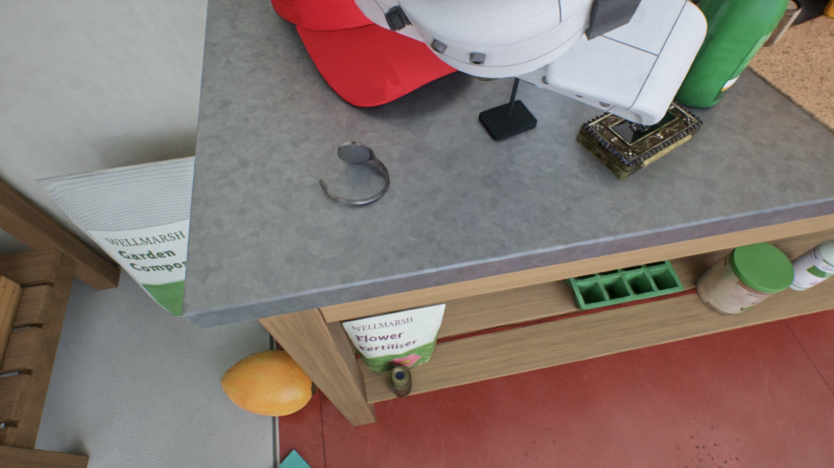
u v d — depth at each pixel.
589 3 0.145
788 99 0.390
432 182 0.346
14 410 0.812
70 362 1.077
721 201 0.333
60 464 0.884
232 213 0.332
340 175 0.350
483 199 0.337
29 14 0.640
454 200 0.336
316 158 0.360
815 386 1.031
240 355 1.082
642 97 0.206
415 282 0.316
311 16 0.387
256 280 0.303
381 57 0.375
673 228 0.323
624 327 0.882
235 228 0.325
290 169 0.354
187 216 0.798
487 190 0.341
